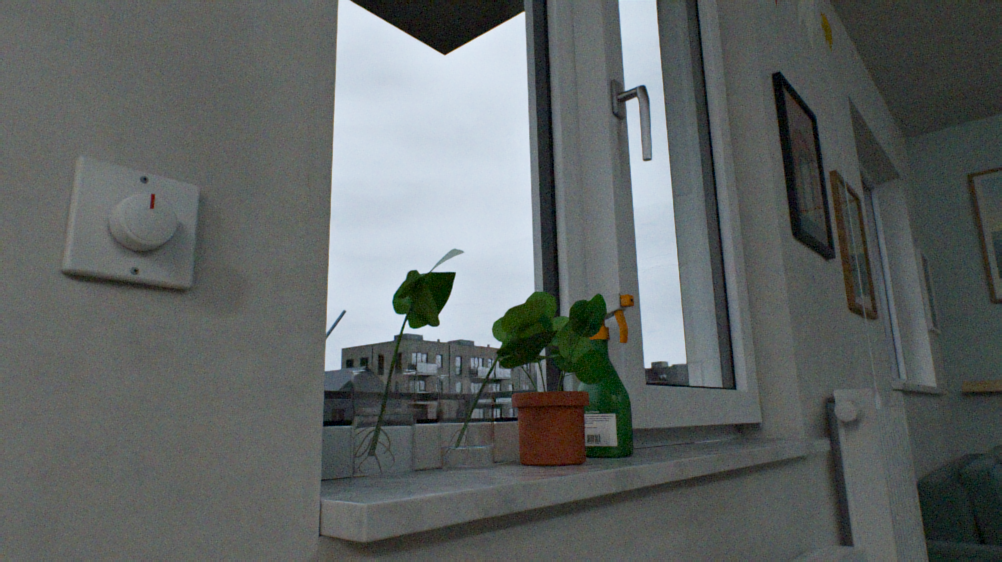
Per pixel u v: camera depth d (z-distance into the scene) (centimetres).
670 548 82.8
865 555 115.6
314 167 49.3
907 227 329.4
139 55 40.4
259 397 42.9
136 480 36.4
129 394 36.9
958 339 343.7
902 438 163.4
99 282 36.6
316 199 49.0
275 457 43.1
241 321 42.8
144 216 36.6
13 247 33.7
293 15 50.1
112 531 35.1
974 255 344.6
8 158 34.2
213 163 43.0
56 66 36.6
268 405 43.3
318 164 49.6
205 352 40.6
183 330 39.8
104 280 36.8
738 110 155.0
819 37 219.1
